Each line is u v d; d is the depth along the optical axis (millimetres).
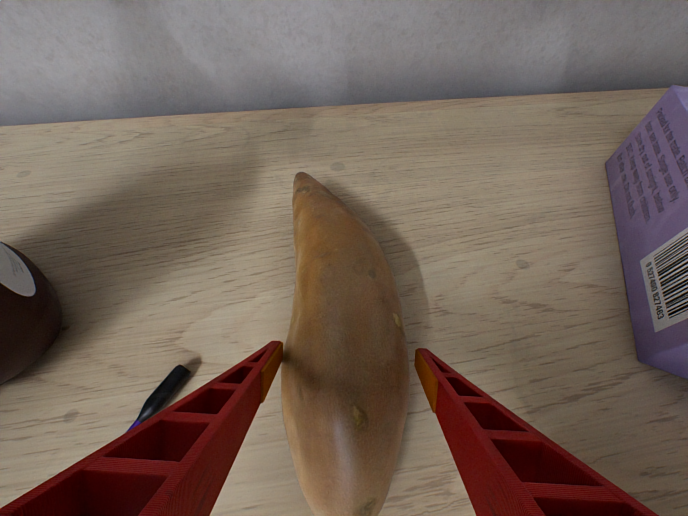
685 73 392
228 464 72
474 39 319
